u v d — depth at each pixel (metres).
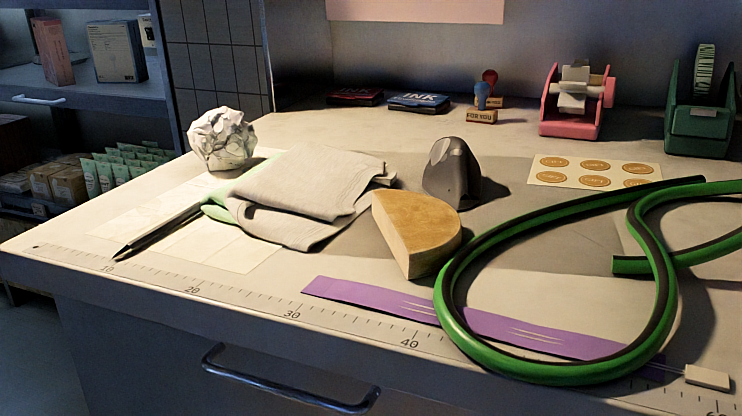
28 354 1.858
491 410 0.418
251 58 1.284
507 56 1.038
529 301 0.481
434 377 0.428
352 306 0.484
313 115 0.999
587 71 0.823
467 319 0.457
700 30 0.903
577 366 0.384
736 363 0.404
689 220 0.599
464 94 1.087
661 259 0.470
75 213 0.672
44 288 0.594
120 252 0.568
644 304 0.471
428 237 0.529
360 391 0.511
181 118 1.433
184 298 0.509
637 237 0.515
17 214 2.047
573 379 0.381
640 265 0.500
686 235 0.571
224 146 0.746
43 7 1.478
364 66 1.157
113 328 0.628
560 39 0.991
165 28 1.347
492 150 0.809
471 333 0.418
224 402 0.598
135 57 1.623
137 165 1.698
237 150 0.749
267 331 0.482
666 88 0.954
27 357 1.844
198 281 0.527
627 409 0.373
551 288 0.497
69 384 1.724
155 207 0.678
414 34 1.091
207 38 1.311
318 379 0.527
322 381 0.526
